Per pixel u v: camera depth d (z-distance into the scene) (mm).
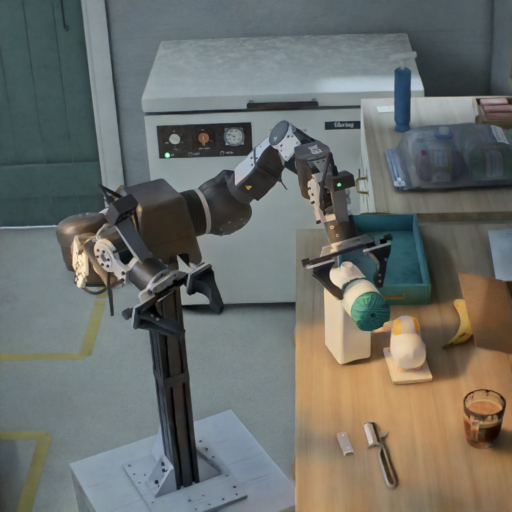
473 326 2081
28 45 4359
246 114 3719
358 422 2087
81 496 2683
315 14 4230
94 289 4305
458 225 2744
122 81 4394
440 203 2938
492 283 2245
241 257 3997
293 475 2157
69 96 4465
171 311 2326
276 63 3919
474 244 2657
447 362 2240
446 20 4221
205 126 3739
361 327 1943
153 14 4250
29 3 4269
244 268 4019
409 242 2669
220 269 4025
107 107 4435
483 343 2035
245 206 2265
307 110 3706
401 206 2933
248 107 3647
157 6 4233
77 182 4636
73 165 4596
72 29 4320
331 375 2224
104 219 2172
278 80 3769
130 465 2647
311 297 2485
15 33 4333
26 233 4740
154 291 1720
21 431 3543
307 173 2050
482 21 4217
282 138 2147
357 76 3769
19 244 4657
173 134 3754
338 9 4216
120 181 4600
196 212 2233
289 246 3968
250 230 3940
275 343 3922
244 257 3996
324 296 2258
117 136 4498
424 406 2118
